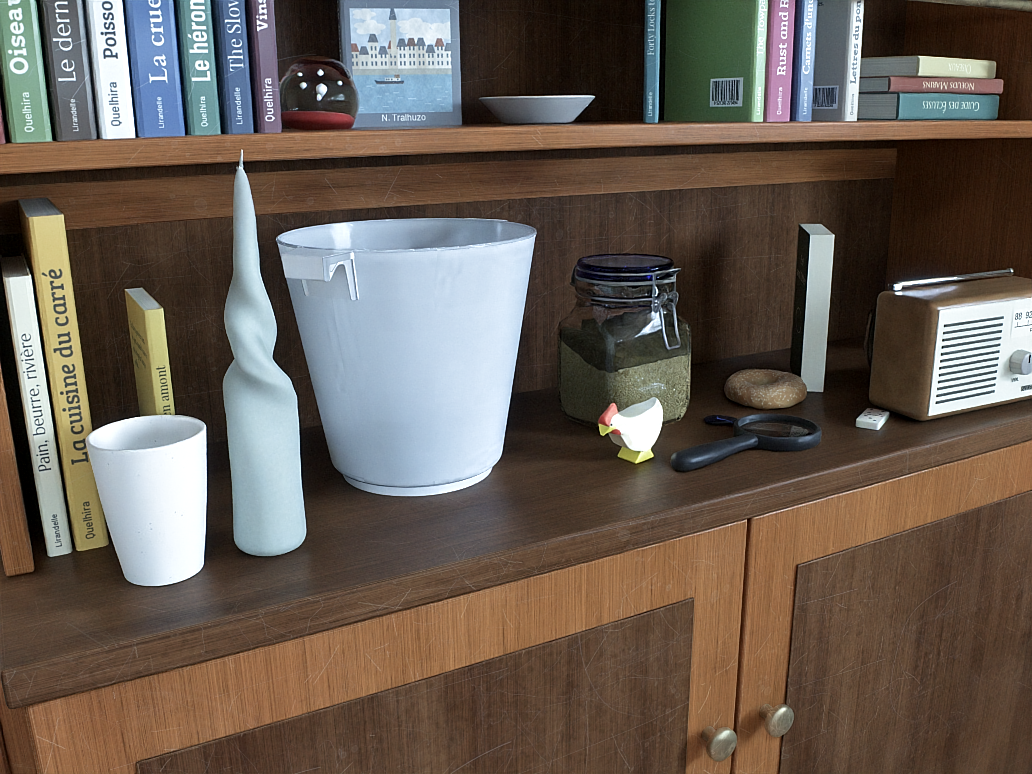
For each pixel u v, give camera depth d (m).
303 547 0.727
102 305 0.880
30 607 0.639
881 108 1.077
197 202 0.897
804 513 0.879
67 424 0.697
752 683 0.902
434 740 0.736
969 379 0.985
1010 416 1.005
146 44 0.671
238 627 0.629
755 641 0.889
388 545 0.729
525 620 0.754
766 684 0.912
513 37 1.010
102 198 0.857
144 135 0.685
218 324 0.935
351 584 0.669
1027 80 1.132
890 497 0.934
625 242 1.139
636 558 0.794
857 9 0.970
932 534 0.977
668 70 1.040
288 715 0.674
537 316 1.106
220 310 0.933
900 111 1.057
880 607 0.964
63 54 0.641
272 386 0.673
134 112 0.689
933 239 1.287
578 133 0.829
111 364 0.896
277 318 0.962
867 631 0.963
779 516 0.864
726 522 0.820
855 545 0.926
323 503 0.809
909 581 0.977
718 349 1.248
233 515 0.712
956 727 1.092
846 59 0.982
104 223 0.863
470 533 0.748
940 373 0.963
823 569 0.907
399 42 0.869
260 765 0.669
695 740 0.883
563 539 0.740
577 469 0.877
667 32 1.032
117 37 0.658
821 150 1.251
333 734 0.691
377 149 0.748
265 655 0.654
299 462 0.714
